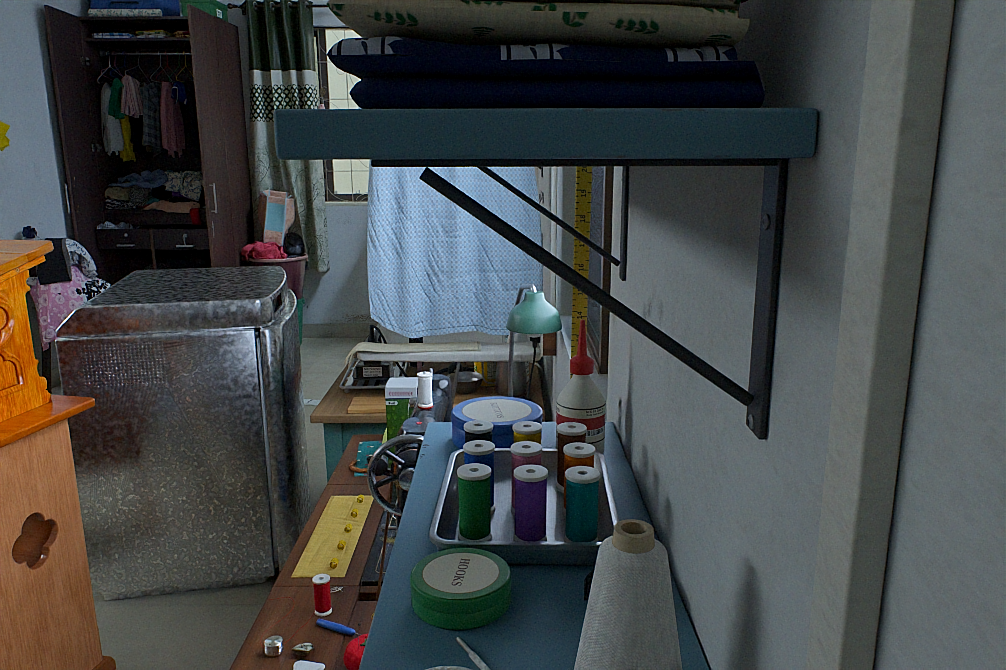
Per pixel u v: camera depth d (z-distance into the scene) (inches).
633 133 11.29
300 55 217.24
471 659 17.78
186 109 220.87
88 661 83.31
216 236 198.06
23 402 75.37
